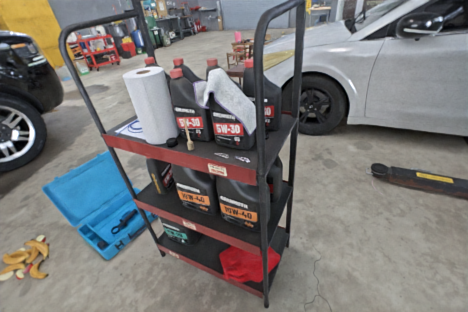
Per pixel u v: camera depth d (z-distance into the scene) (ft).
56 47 18.271
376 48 5.638
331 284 3.804
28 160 7.680
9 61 6.853
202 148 2.428
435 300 3.493
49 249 4.839
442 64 5.215
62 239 5.026
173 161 2.466
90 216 5.108
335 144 7.194
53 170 7.304
